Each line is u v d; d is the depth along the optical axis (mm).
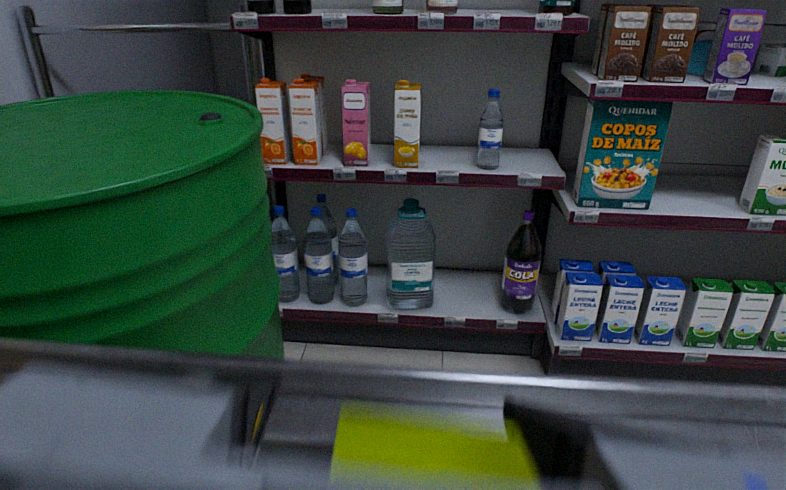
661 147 1318
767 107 1532
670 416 313
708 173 1639
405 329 1680
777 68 1327
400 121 1425
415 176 1465
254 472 80
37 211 550
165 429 90
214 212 703
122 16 2367
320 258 1604
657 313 1443
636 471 95
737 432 304
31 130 826
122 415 92
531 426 141
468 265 1872
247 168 764
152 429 89
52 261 583
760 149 1329
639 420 313
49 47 1921
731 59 1209
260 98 1436
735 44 1194
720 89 1213
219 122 841
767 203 1353
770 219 1339
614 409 314
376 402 328
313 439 260
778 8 1413
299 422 268
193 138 773
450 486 67
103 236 599
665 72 1237
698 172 1641
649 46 1253
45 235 569
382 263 1904
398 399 328
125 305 642
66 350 340
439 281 1805
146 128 826
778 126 1553
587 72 1371
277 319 959
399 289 1618
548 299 1704
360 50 1579
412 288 1618
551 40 1513
